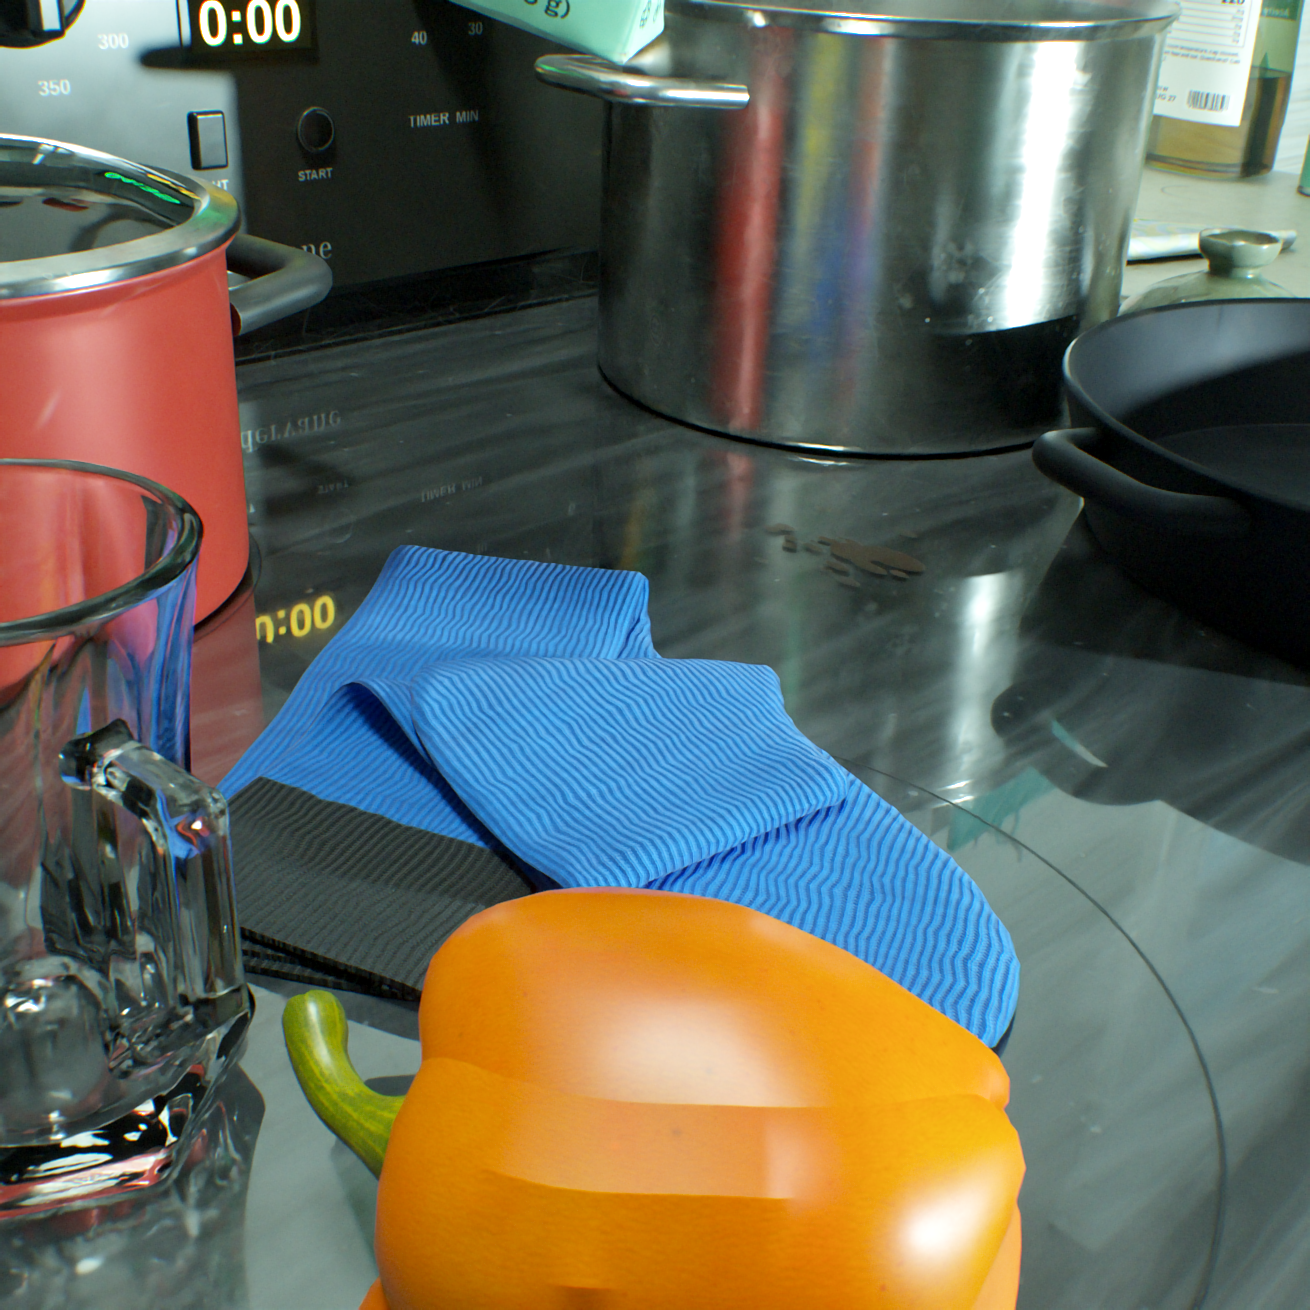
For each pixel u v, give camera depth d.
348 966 0.298
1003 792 0.375
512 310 0.728
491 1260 0.175
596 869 0.316
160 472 0.402
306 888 0.318
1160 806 0.373
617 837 0.325
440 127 0.682
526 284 0.751
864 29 0.505
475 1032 0.194
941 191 0.529
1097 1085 0.287
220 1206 0.253
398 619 0.428
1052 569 0.493
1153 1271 0.250
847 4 0.697
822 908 0.320
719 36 0.527
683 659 0.388
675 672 0.380
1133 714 0.412
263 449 0.556
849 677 0.423
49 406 0.371
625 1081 0.185
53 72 0.561
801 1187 0.175
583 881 0.313
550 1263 0.173
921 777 0.380
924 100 0.515
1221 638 0.455
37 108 0.561
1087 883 0.343
